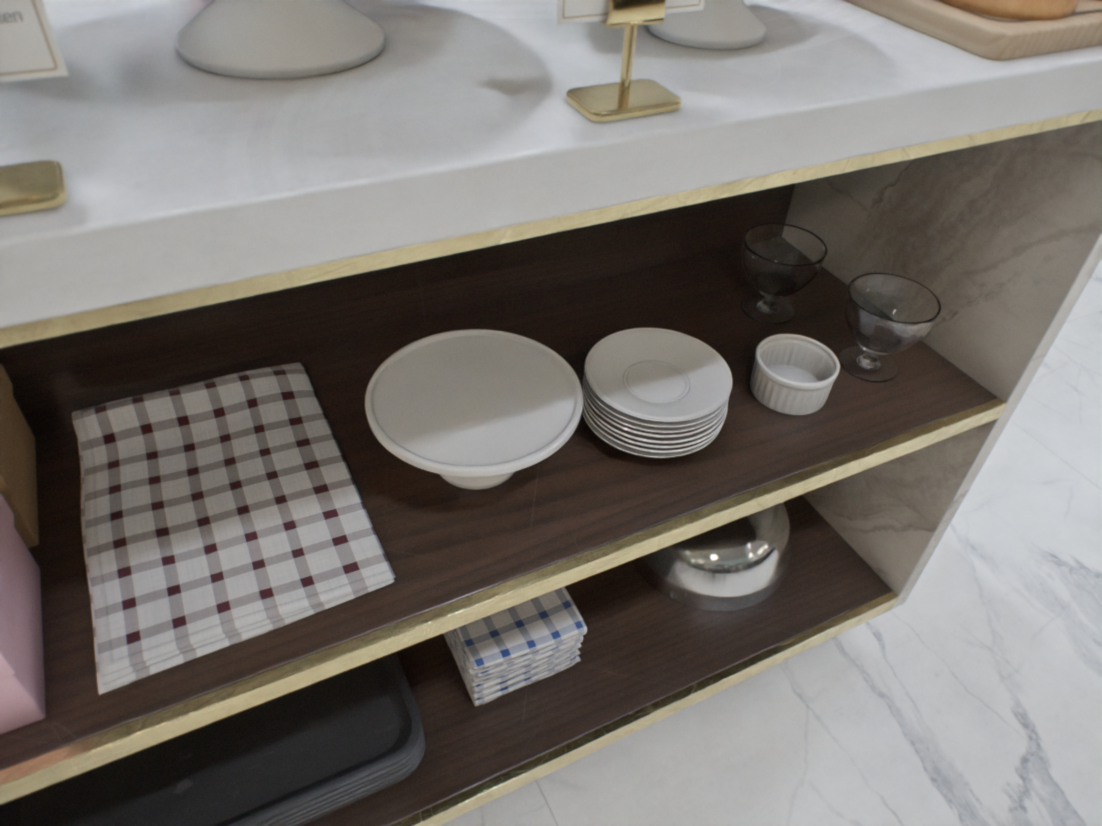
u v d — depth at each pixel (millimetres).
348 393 868
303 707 933
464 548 720
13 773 556
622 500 772
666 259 1098
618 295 1036
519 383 762
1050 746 1136
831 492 1229
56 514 726
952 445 996
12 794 560
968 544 1407
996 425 933
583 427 846
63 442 794
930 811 1061
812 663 1217
